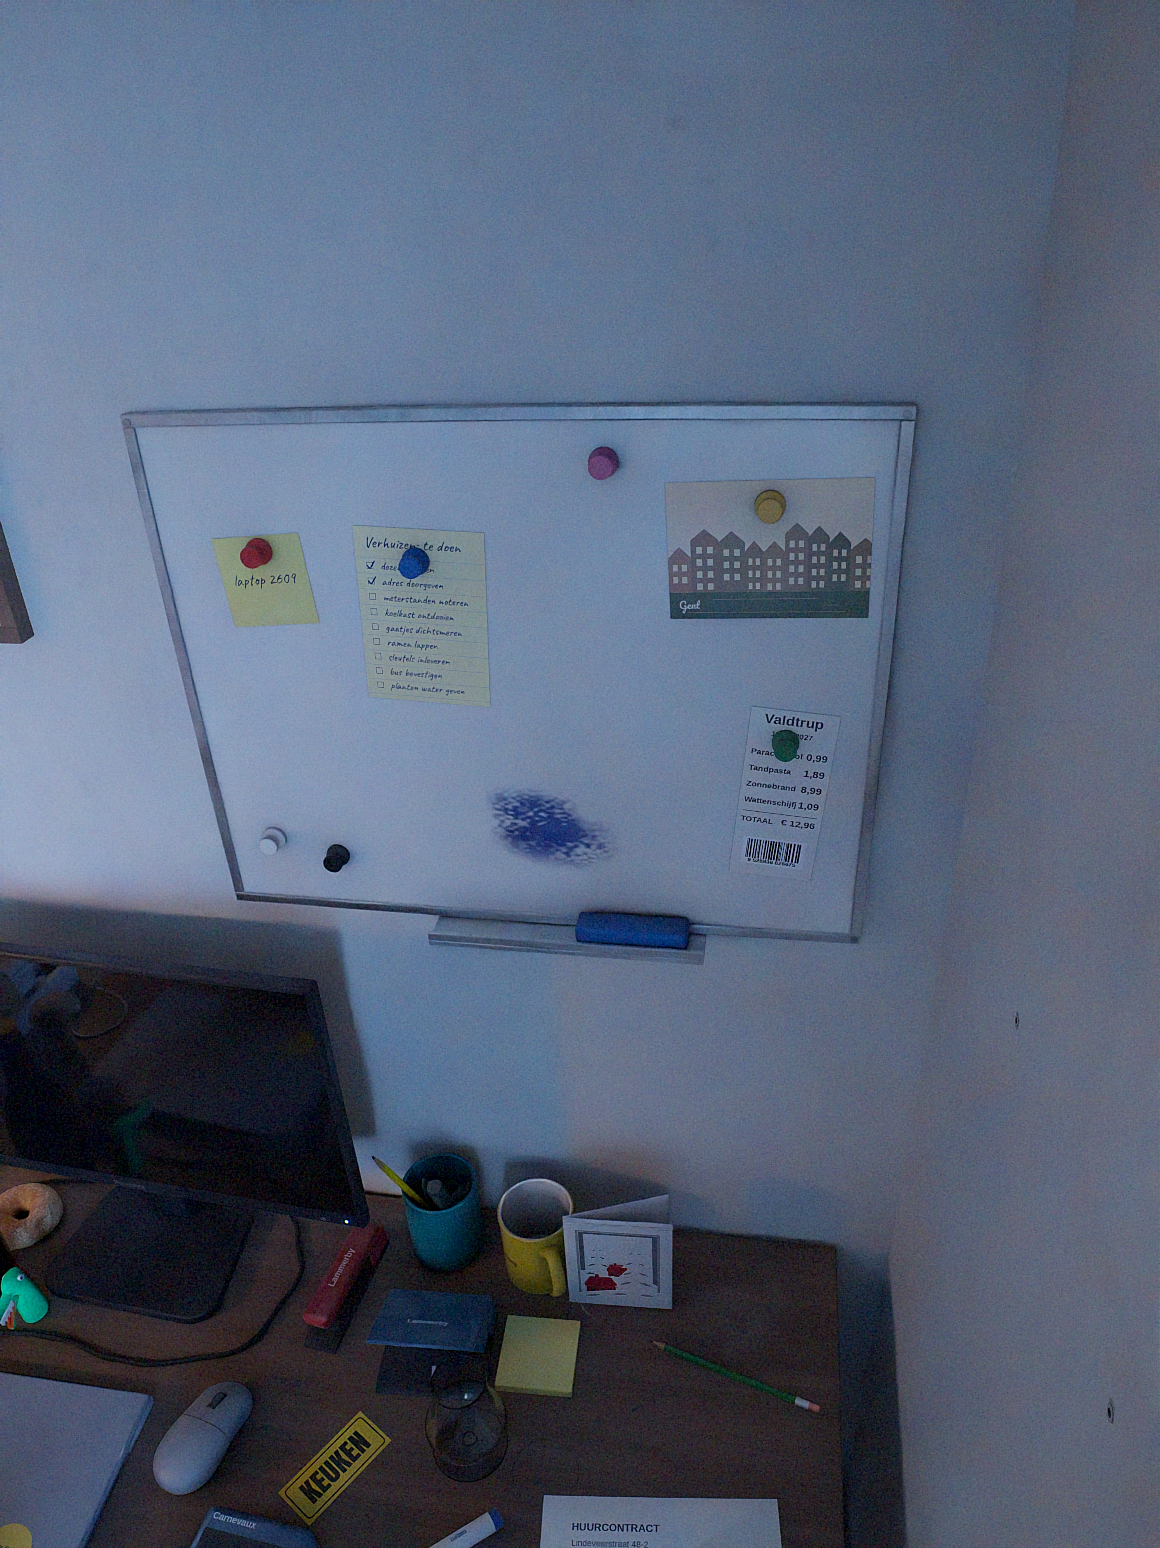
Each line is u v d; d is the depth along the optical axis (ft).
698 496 2.529
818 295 2.303
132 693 3.124
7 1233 3.851
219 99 2.293
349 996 3.595
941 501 2.479
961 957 2.806
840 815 2.899
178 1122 3.438
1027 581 2.267
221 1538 2.878
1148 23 1.558
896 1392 3.425
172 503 2.760
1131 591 1.601
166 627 2.992
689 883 3.091
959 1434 2.445
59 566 2.950
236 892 3.389
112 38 2.261
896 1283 3.591
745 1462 3.146
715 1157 3.697
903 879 3.009
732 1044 3.422
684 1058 3.486
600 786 2.977
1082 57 1.921
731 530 2.557
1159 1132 1.380
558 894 3.189
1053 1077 1.890
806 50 2.079
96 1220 3.939
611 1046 3.512
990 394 2.345
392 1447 3.225
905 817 2.910
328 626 2.866
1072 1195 1.733
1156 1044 1.411
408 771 3.057
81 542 2.901
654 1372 3.408
